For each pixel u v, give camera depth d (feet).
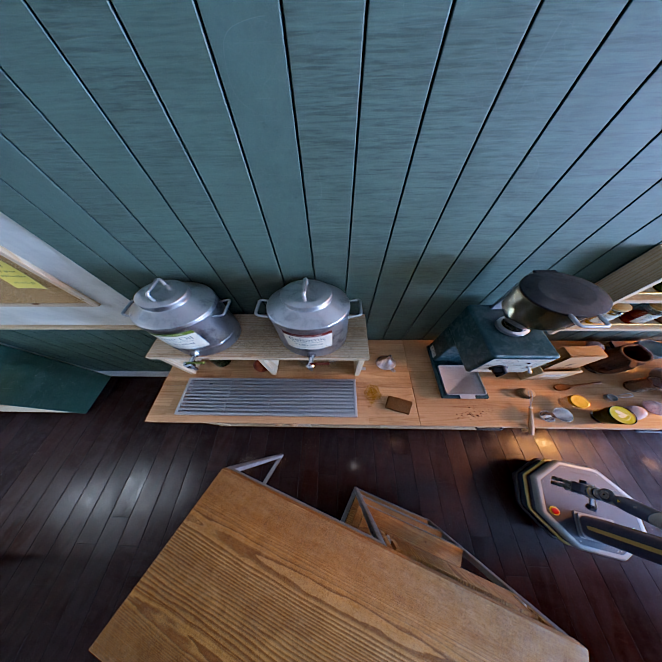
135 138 1.304
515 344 2.193
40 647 3.634
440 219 1.750
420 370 3.484
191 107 1.179
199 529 2.190
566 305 1.671
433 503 4.661
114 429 5.699
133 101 1.161
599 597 3.839
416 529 3.328
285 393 3.201
